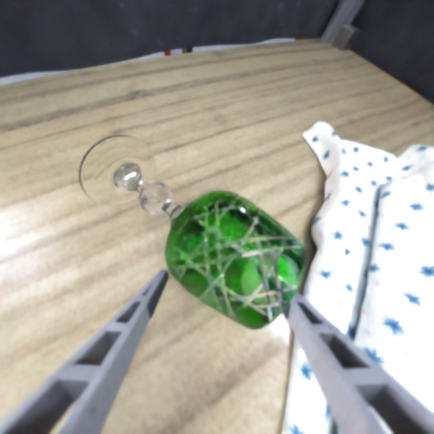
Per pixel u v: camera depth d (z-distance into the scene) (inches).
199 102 8.74
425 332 3.58
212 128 7.92
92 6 7.53
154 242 5.32
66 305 4.36
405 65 12.09
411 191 5.90
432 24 10.08
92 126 7.33
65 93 8.21
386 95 11.16
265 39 13.14
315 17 13.13
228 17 10.78
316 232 5.28
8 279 4.48
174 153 7.02
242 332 4.45
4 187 5.68
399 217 5.56
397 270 4.66
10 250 4.82
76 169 6.27
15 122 7.08
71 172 6.19
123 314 2.32
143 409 3.61
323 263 4.62
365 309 4.53
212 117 8.28
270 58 11.88
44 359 3.82
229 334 4.40
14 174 5.94
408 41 11.35
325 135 7.22
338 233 4.70
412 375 3.28
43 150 6.53
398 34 11.56
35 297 4.36
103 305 4.44
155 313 4.47
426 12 10.03
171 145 7.21
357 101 10.35
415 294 4.13
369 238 5.95
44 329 4.08
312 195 6.68
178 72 9.90
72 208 5.57
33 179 5.92
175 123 7.85
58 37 7.84
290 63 11.82
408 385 3.23
